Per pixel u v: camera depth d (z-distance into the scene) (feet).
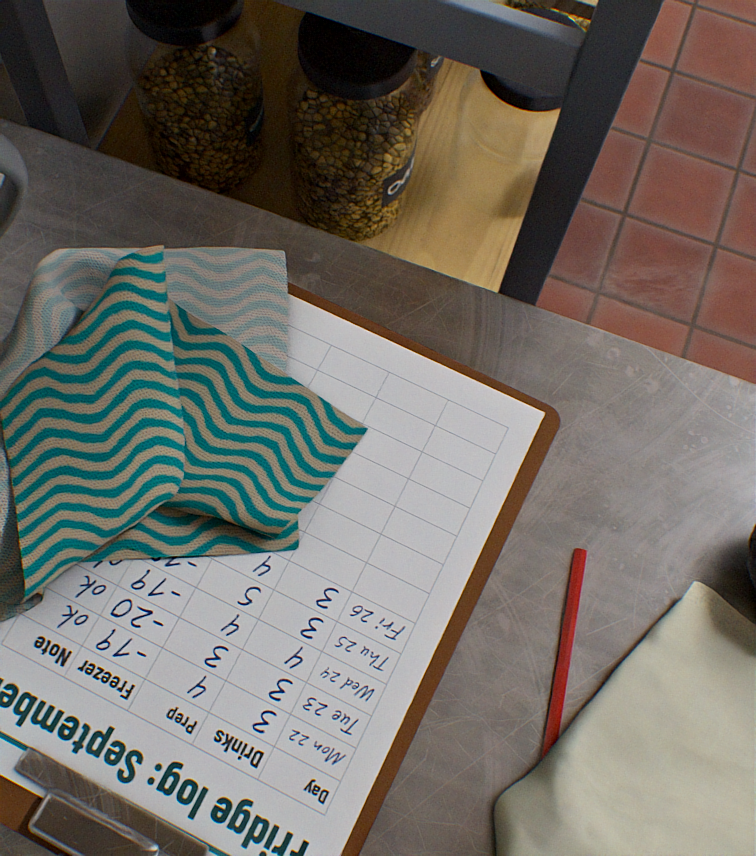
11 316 1.923
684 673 1.709
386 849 1.631
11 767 1.640
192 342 1.875
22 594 1.674
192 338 1.879
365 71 2.590
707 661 1.730
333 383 1.889
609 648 1.754
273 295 1.925
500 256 3.251
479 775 1.675
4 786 1.632
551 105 2.827
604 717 1.640
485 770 1.678
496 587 1.782
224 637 1.723
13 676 1.688
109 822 1.589
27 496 1.711
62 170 2.036
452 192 3.325
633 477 1.861
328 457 1.833
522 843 1.547
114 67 3.457
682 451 1.882
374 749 1.671
